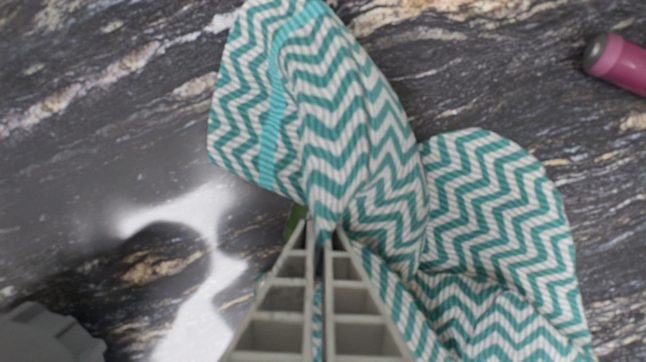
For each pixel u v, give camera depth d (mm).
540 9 177
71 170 185
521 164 181
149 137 183
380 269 163
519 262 186
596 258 189
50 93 181
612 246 188
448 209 183
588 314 191
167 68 180
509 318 184
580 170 184
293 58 151
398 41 179
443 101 181
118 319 192
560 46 179
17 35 179
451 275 184
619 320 192
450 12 177
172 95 181
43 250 189
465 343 180
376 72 154
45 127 183
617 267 189
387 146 148
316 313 159
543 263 186
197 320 192
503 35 178
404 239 166
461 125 182
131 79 181
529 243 185
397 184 157
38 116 182
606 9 177
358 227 165
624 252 188
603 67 168
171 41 179
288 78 156
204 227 187
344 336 117
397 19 178
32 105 182
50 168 185
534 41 179
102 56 180
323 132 140
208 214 187
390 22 178
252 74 176
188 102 182
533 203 183
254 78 177
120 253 189
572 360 183
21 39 179
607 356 193
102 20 178
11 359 145
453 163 181
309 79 145
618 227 187
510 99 181
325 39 150
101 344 178
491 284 180
